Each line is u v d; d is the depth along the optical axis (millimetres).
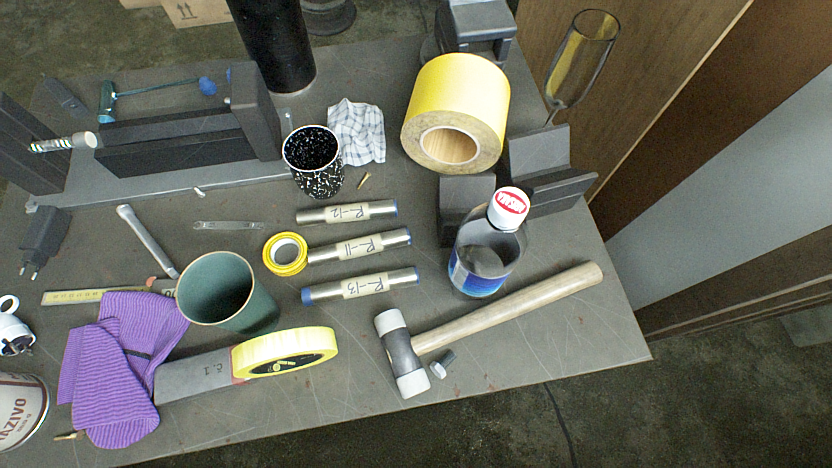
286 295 527
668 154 1066
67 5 2180
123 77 690
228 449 1282
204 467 1261
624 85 971
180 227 569
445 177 518
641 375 1383
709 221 981
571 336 506
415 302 524
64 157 587
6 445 435
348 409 470
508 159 540
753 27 807
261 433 459
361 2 2200
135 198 578
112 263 545
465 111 485
